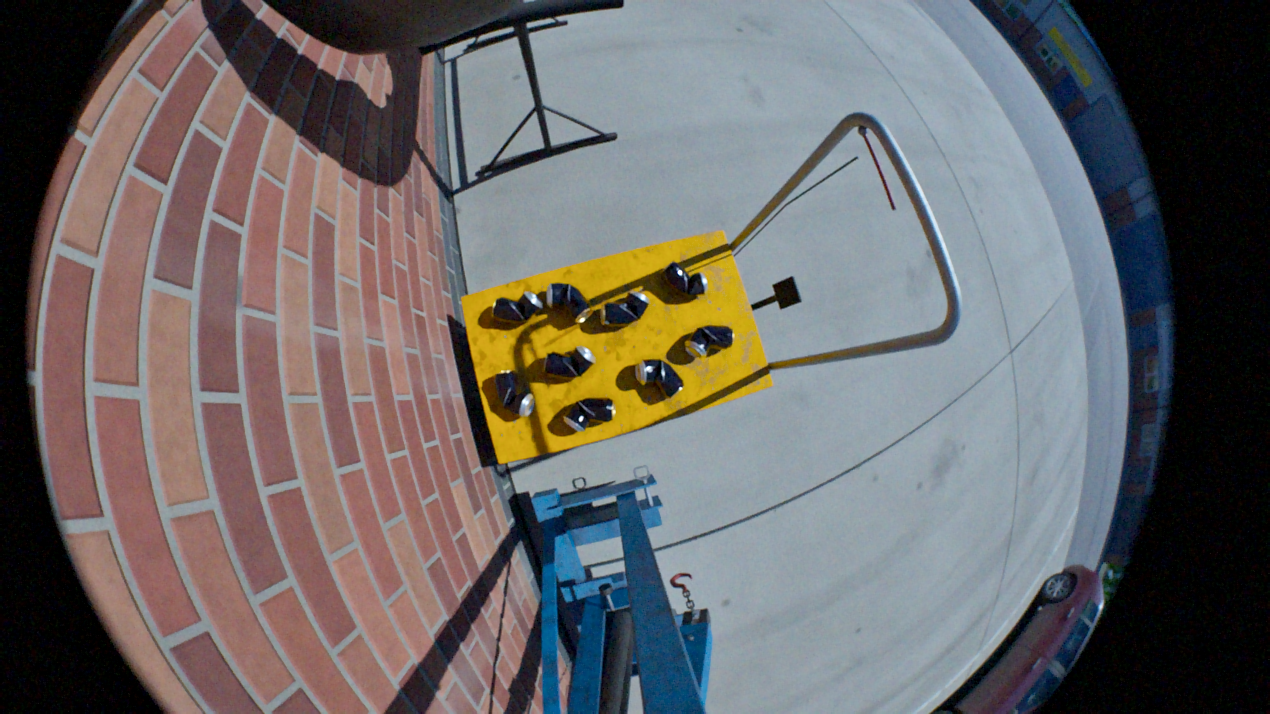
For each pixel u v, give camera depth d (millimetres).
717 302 975
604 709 447
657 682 251
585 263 992
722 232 1004
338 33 352
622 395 941
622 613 820
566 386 945
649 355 955
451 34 524
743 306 973
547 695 427
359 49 438
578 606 952
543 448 922
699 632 646
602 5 685
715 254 994
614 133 1353
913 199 352
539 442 925
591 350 958
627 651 653
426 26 437
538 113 1109
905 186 359
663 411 934
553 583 737
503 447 923
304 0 229
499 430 929
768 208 754
